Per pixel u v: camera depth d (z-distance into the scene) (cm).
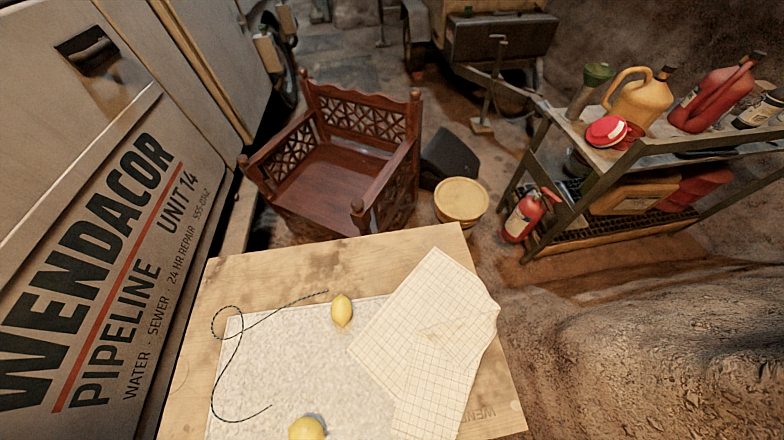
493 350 52.4
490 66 206.7
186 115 98.8
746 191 112.0
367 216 94.1
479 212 125.4
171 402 47.8
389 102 110.2
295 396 48.1
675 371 56.2
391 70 304.3
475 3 192.5
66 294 51.2
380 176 101.8
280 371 50.9
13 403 39.9
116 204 65.5
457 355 51.8
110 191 64.3
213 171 111.6
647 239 152.2
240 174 202.4
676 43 179.4
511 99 180.0
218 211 112.9
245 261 67.3
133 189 71.3
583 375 73.5
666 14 182.6
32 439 41.3
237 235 119.3
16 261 43.4
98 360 55.1
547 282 135.6
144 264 71.7
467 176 171.2
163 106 86.2
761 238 131.7
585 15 245.4
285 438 44.0
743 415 42.8
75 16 58.6
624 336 72.8
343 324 54.0
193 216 95.3
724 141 69.4
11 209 44.0
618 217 134.7
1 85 43.9
